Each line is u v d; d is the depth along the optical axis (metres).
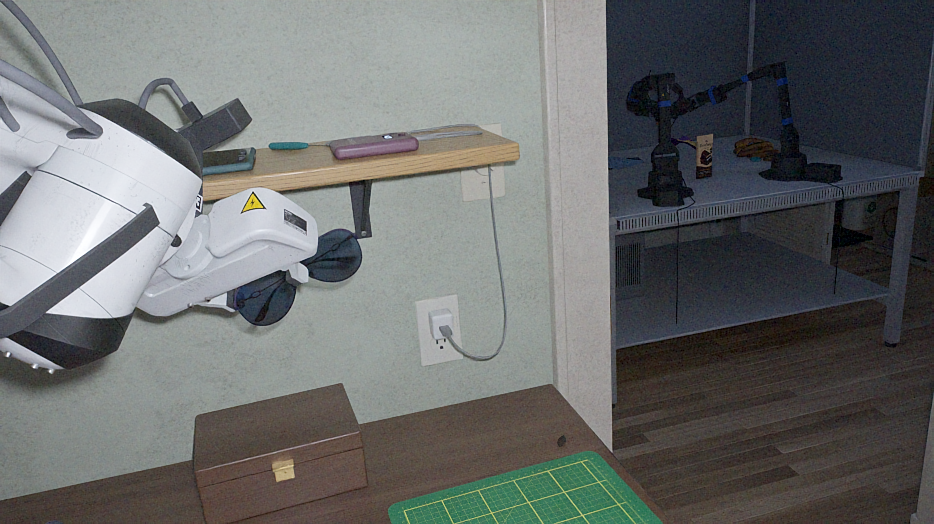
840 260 4.071
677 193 2.565
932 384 2.738
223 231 0.628
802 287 3.133
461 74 1.046
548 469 0.973
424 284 1.123
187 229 0.602
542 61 1.057
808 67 3.324
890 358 2.955
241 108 0.699
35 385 1.004
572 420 1.090
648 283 3.316
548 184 1.112
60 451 1.039
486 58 1.049
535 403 1.146
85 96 0.920
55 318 0.438
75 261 0.435
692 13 3.556
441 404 1.192
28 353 0.446
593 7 1.055
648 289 3.246
